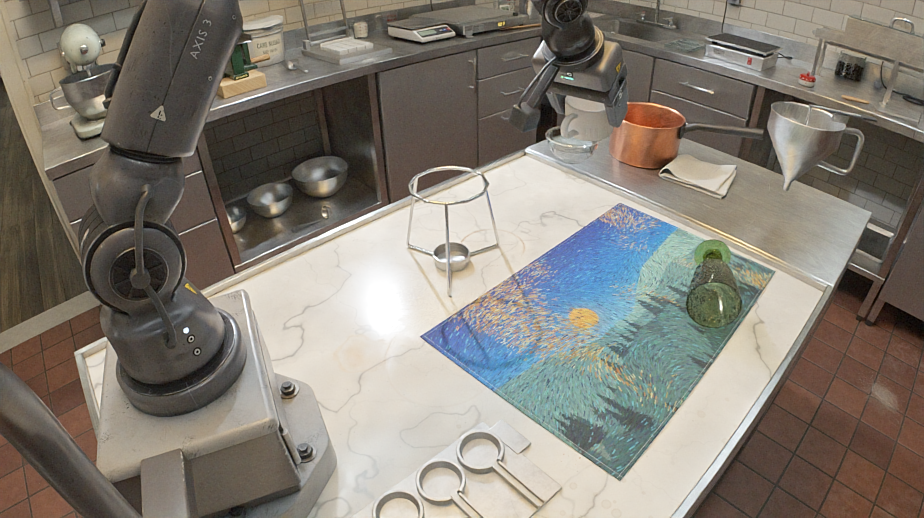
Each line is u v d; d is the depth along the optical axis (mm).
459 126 2464
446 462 565
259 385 448
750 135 1044
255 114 2360
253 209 2211
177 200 366
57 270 2392
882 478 1372
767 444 1535
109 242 335
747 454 1512
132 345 376
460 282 851
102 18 1687
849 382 1717
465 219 1010
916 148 1977
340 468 570
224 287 841
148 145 332
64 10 1570
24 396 181
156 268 363
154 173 345
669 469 558
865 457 1446
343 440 603
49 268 2409
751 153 2129
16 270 2398
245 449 422
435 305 805
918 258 1672
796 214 999
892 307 2050
